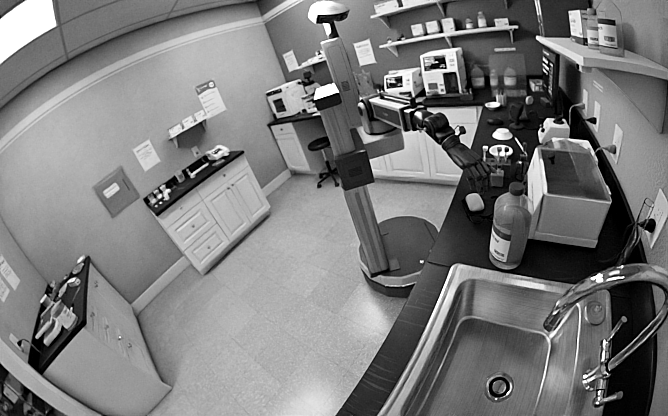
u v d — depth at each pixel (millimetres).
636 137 357
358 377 1199
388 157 2571
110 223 1930
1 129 829
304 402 1138
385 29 2280
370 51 2543
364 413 398
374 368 482
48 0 486
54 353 673
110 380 950
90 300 1218
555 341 445
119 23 1436
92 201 1763
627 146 418
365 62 2667
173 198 2063
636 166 367
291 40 3020
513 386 434
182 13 2096
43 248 1319
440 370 564
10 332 470
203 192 2291
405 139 2319
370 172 1118
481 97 1739
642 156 330
